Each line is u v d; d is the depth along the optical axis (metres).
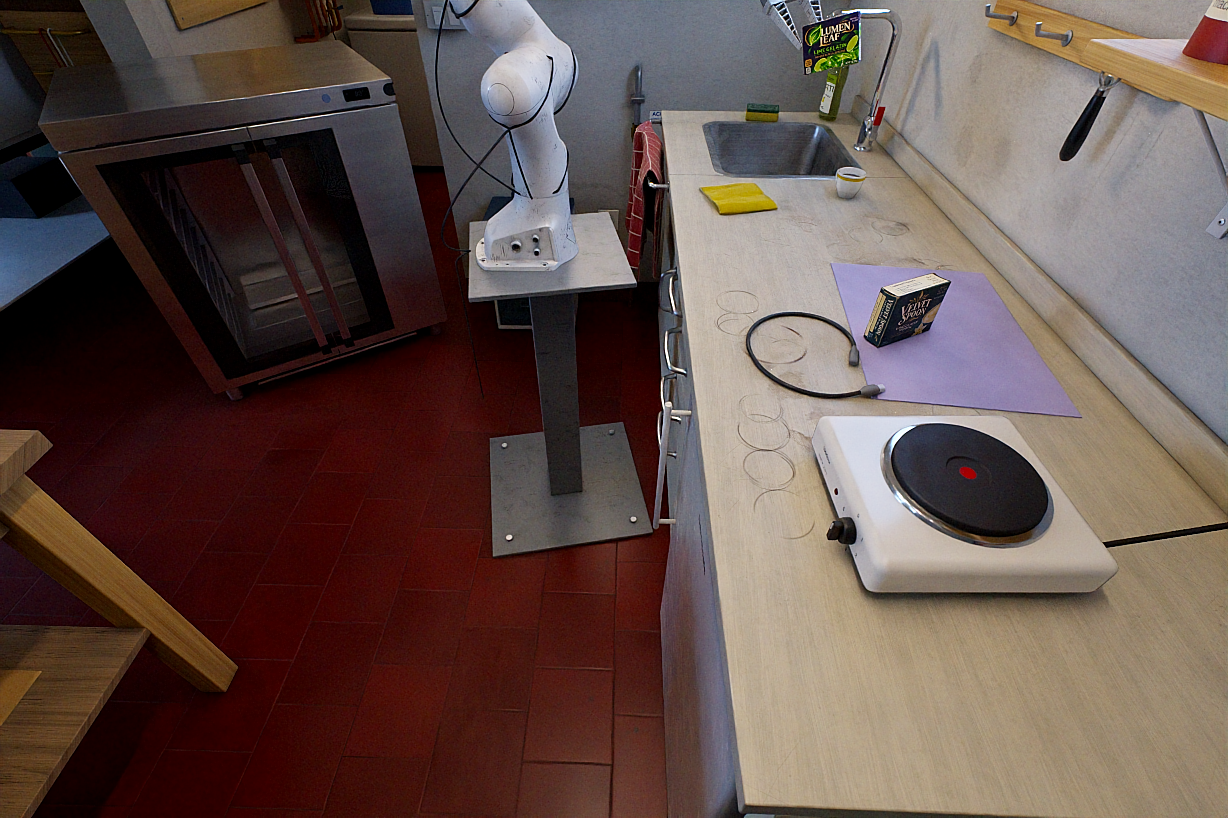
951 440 0.616
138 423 1.998
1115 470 0.687
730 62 1.919
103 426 1.987
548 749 1.256
